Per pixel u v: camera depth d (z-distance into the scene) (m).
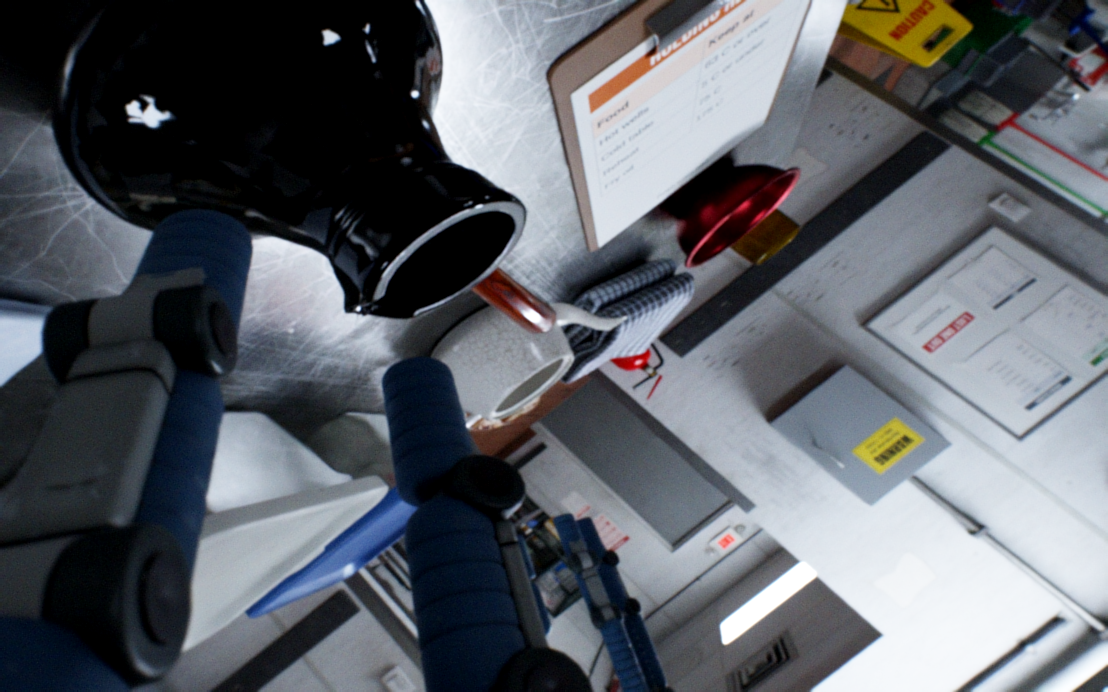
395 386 0.148
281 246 0.325
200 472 0.075
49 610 0.051
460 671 0.098
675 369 2.618
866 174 2.623
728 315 2.598
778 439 2.486
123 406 0.071
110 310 0.083
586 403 7.672
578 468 7.432
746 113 0.595
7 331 0.232
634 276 0.772
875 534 2.355
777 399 2.517
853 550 2.359
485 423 0.841
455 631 0.103
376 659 2.621
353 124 0.170
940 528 2.318
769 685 4.201
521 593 0.114
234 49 0.159
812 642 4.325
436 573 0.111
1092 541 2.220
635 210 0.619
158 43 0.153
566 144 0.423
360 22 0.175
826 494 2.414
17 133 0.197
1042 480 2.285
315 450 0.610
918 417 2.405
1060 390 2.319
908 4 2.404
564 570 6.997
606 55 0.366
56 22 0.179
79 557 0.054
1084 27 3.470
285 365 0.432
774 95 0.608
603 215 0.574
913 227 2.545
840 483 2.402
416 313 0.196
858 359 2.487
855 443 2.332
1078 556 2.219
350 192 0.168
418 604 0.110
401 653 2.606
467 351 0.546
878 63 4.332
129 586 0.053
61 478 0.063
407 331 0.517
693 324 2.618
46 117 0.199
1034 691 2.167
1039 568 2.234
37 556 0.054
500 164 0.396
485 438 6.426
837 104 2.706
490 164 0.389
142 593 0.054
